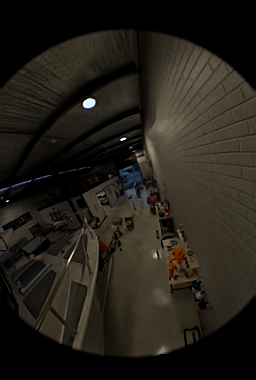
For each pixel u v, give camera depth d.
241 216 0.351
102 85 1.042
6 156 1.305
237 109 0.183
